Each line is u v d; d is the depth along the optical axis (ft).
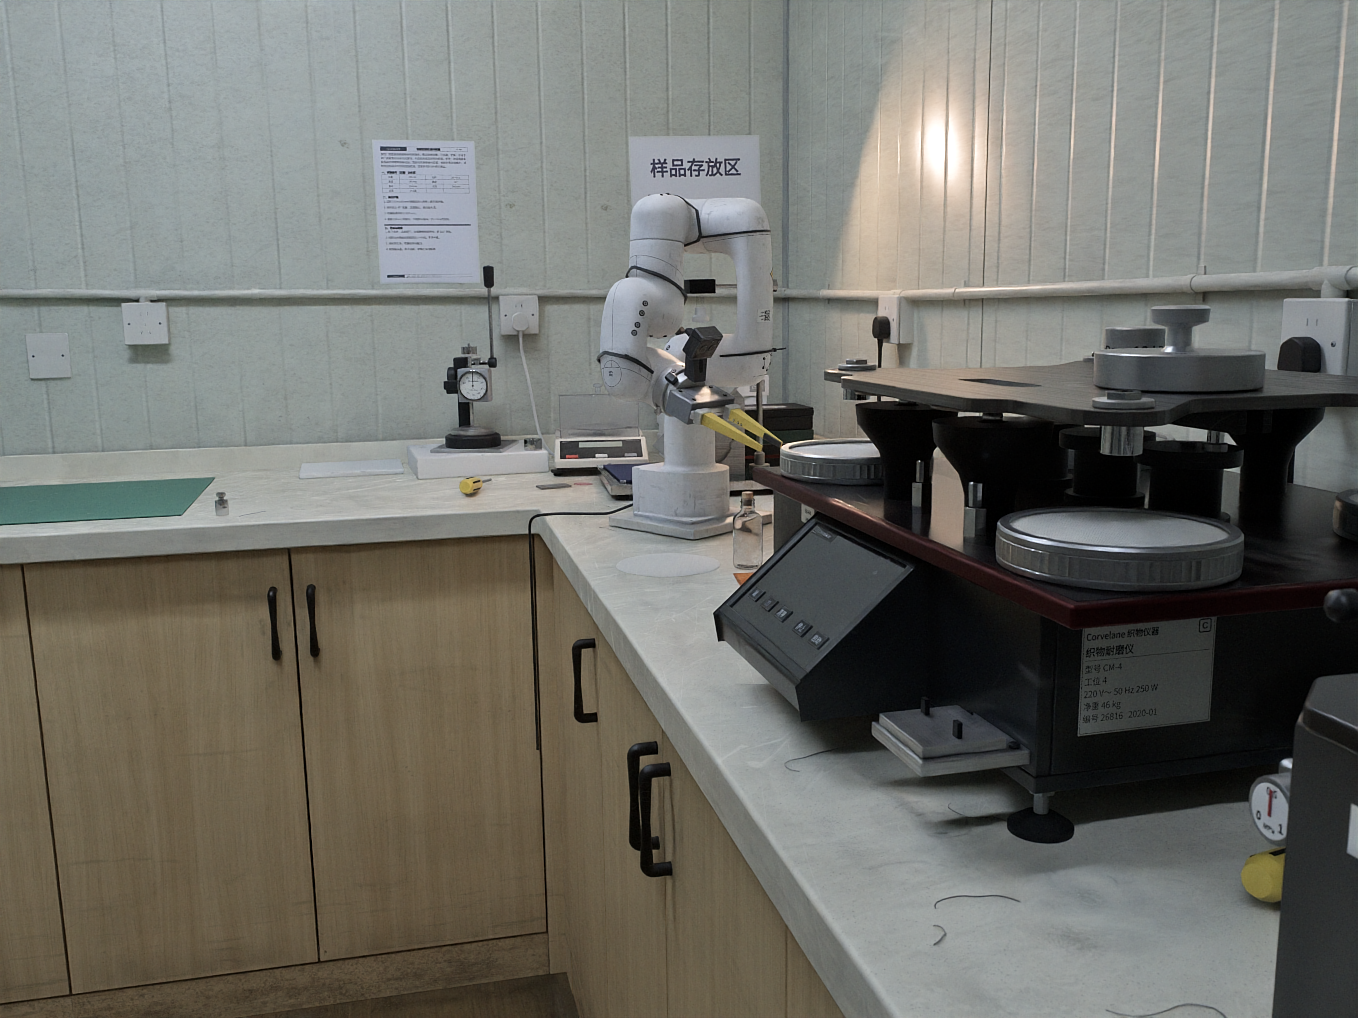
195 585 6.572
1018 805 2.796
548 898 7.362
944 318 6.667
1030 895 2.380
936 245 6.715
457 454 8.065
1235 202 4.333
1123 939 2.214
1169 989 2.054
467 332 8.790
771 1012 3.020
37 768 6.546
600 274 8.940
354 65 8.309
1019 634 2.594
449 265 8.676
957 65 6.356
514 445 8.490
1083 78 5.226
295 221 8.393
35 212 8.013
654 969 4.551
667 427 6.108
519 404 8.966
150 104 8.060
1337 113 3.852
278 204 8.349
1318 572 2.506
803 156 8.761
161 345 8.330
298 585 6.699
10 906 6.637
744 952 3.245
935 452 6.872
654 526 6.018
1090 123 5.193
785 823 2.719
